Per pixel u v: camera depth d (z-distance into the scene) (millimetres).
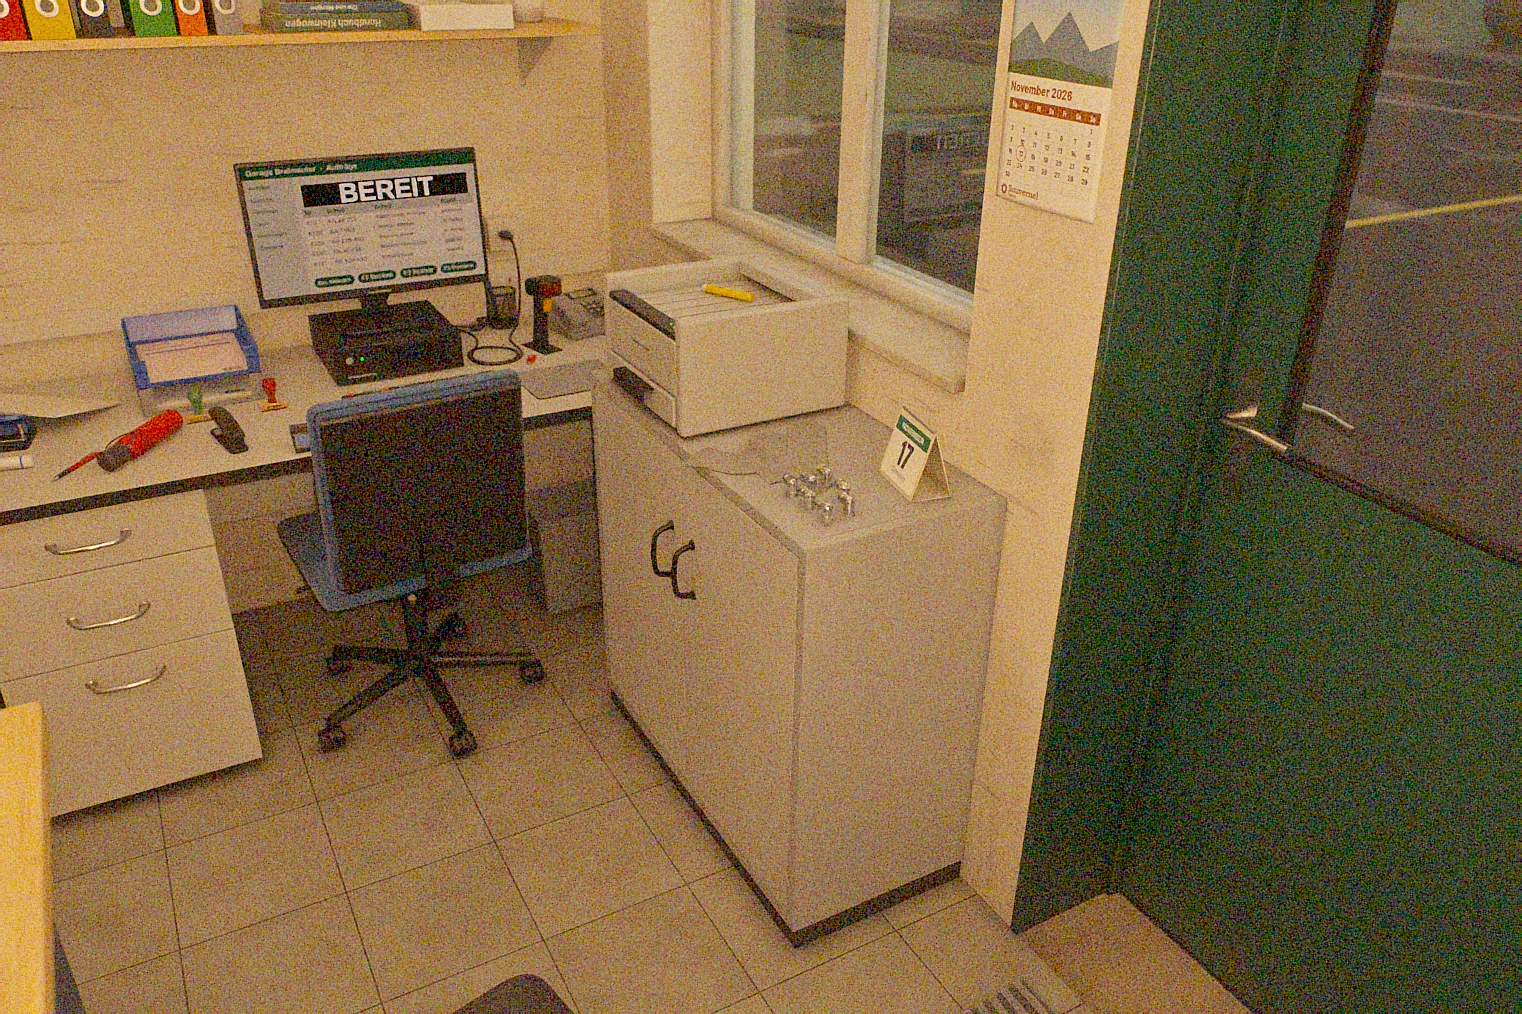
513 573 3425
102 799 2463
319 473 2252
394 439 2274
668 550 2309
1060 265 1754
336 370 2690
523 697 2881
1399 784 1720
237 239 2831
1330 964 1903
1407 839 1728
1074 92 1652
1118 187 1622
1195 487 1921
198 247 2796
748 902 2291
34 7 2225
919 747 2126
